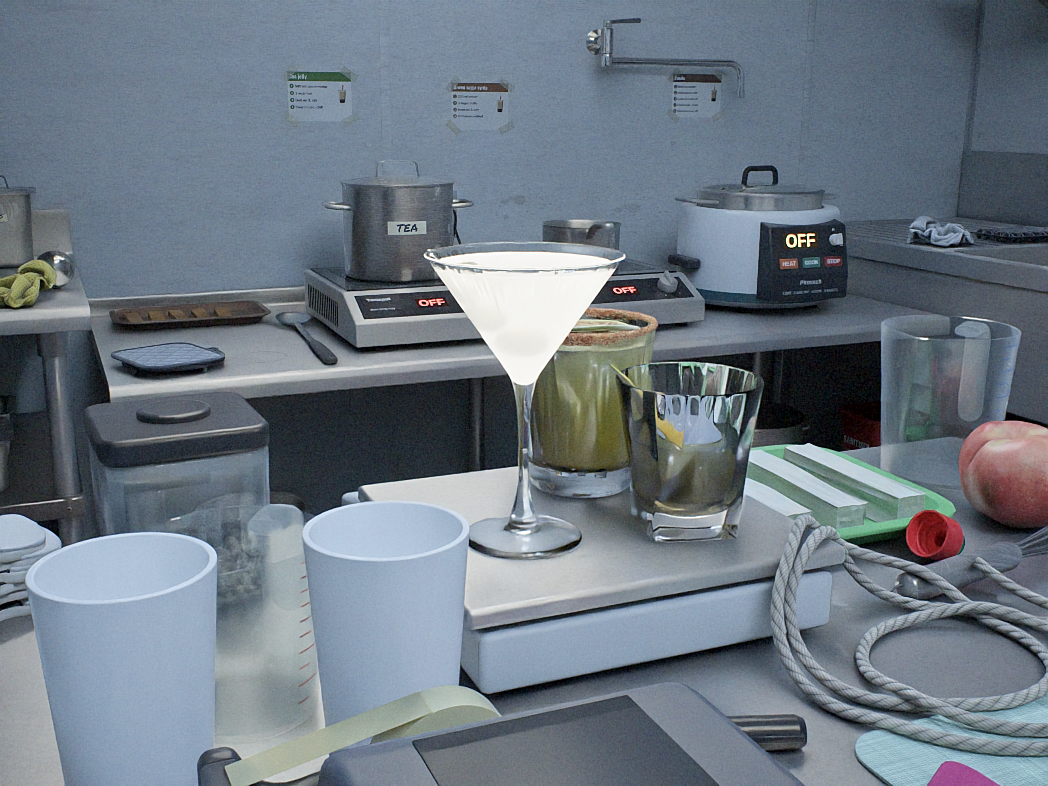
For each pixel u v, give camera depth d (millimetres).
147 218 2577
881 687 639
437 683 541
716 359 3265
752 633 687
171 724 492
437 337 2222
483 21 2775
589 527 731
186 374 2005
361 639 522
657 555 686
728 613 676
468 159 2840
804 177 3239
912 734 592
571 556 684
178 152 2571
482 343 2280
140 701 481
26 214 2268
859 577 747
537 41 2840
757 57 3094
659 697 402
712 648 699
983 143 3385
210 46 2546
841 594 777
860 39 3209
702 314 2447
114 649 471
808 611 700
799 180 3235
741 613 680
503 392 3025
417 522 583
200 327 2427
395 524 585
